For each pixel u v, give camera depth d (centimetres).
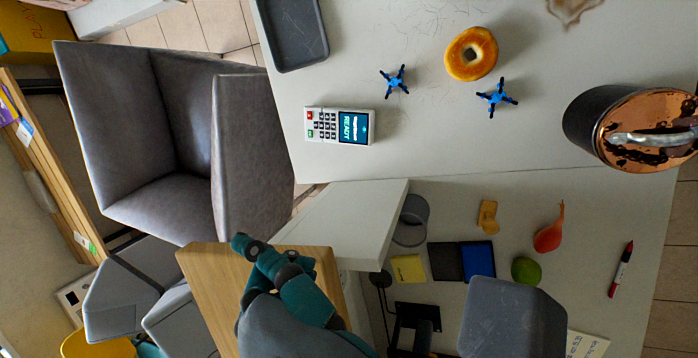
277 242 42.9
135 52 106.1
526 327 7.1
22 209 176.3
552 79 45.7
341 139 59.1
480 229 59.1
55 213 182.5
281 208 121.3
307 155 66.5
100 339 138.8
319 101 60.5
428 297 70.1
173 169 122.3
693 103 31.0
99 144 100.2
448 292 67.6
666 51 40.2
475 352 7.7
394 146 58.7
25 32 156.7
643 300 53.6
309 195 165.4
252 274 20.3
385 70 53.7
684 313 122.0
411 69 52.1
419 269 66.5
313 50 56.3
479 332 7.9
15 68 177.4
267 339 15.9
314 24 54.4
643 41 40.6
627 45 41.3
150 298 137.6
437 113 53.5
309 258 24.2
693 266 114.4
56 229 190.6
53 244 188.7
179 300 115.1
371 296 76.3
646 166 34.4
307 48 56.6
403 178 60.4
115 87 97.8
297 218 50.3
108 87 96.3
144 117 105.9
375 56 53.4
